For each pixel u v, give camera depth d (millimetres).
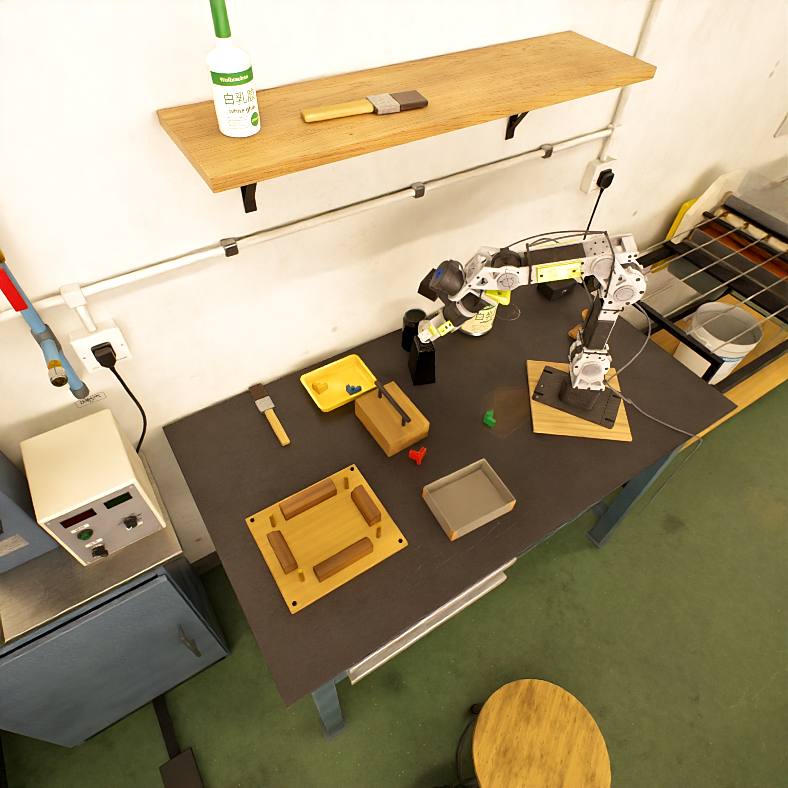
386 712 1617
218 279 1090
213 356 1223
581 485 1212
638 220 1880
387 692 1652
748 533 2047
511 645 1754
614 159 1510
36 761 1507
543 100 919
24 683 1093
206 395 1296
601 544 1987
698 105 1606
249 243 1045
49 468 985
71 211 852
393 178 1161
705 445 2310
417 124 819
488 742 1156
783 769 1561
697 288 1980
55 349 901
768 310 1745
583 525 2043
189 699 1620
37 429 1095
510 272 1040
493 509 1162
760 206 1924
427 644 1746
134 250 952
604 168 1503
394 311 1475
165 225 952
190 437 1256
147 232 943
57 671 1133
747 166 2063
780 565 1968
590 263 1018
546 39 1101
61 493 953
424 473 1217
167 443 1334
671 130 1617
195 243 1008
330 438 1269
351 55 929
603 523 1913
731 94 1664
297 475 1201
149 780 1489
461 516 1148
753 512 2107
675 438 1308
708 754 1578
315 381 1377
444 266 1093
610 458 1262
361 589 1041
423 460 1239
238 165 717
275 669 944
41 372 1014
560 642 1766
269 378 1379
